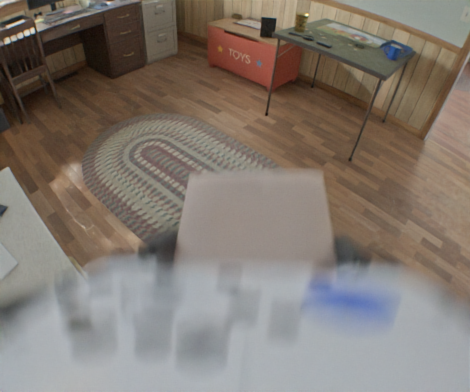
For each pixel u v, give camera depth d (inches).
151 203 70.86
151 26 112.40
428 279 58.54
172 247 5.67
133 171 77.94
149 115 95.72
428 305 2.17
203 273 3.13
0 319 3.06
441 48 73.29
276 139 89.18
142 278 2.87
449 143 94.57
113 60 106.86
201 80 113.36
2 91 91.27
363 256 4.29
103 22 94.11
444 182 80.12
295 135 91.01
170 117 95.06
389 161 85.09
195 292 2.47
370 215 70.61
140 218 67.78
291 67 107.54
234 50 107.15
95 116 95.62
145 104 100.63
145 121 93.37
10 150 83.57
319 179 6.50
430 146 92.17
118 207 69.67
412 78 85.45
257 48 99.56
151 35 114.92
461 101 120.48
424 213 71.51
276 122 95.29
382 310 2.05
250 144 87.05
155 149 84.12
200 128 91.32
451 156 89.29
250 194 6.48
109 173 77.23
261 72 104.87
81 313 1.97
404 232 67.24
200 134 89.26
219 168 79.58
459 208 73.11
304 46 72.19
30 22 73.69
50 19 84.94
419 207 72.89
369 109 70.71
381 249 63.93
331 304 2.18
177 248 5.83
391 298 2.33
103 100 102.69
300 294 2.43
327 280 2.87
